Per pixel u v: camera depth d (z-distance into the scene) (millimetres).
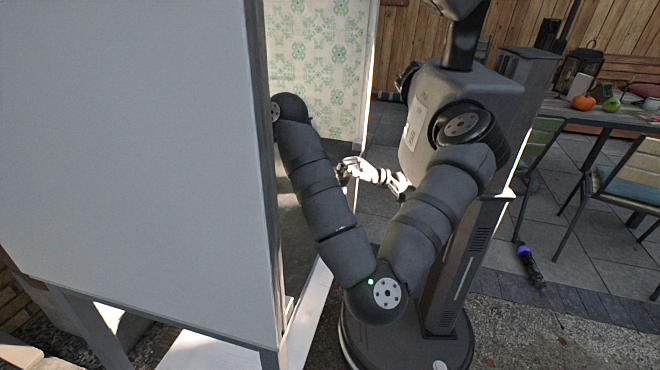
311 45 1134
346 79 1166
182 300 545
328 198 441
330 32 1094
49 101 374
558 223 2217
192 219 420
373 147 3164
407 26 4058
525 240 2051
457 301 1059
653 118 1955
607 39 3581
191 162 365
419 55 4200
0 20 330
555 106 2116
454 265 973
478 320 1538
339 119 1258
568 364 1368
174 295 543
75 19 305
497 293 1680
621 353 1420
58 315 1319
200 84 306
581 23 3569
